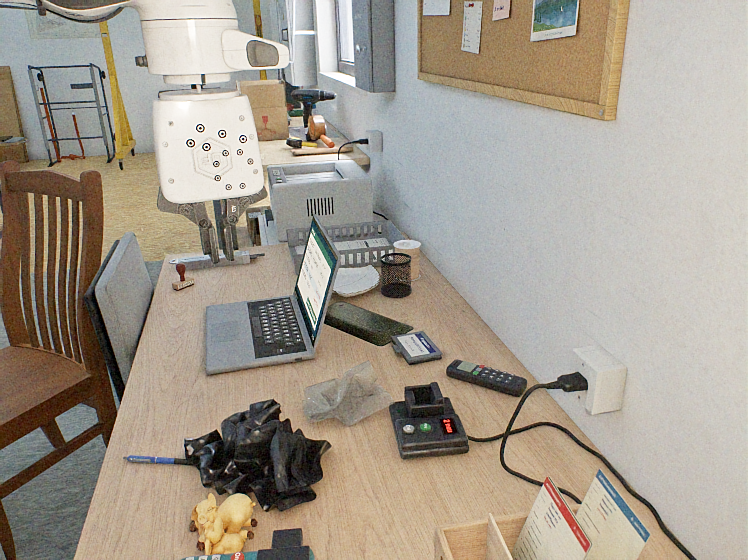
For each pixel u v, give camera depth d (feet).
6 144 22.669
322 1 11.739
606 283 2.995
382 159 7.570
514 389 3.667
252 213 12.127
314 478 3.000
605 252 2.974
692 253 2.383
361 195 6.740
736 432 2.258
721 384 2.306
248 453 3.003
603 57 2.750
